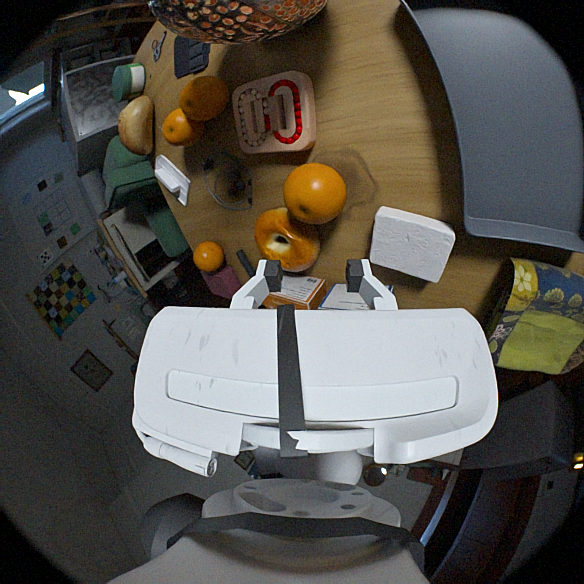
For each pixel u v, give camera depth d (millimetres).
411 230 180
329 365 84
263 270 134
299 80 134
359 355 85
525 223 103
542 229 88
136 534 504
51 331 1287
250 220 344
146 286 1271
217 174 309
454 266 194
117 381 2078
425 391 72
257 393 82
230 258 462
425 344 82
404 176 170
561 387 453
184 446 76
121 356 2147
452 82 71
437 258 179
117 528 485
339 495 60
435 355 78
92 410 1692
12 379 619
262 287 134
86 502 487
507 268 140
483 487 759
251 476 918
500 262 149
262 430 62
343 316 97
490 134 82
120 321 2128
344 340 90
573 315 68
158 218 984
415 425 60
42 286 1179
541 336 115
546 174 58
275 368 86
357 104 141
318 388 81
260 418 73
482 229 131
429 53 59
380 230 202
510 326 145
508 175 93
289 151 206
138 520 634
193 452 74
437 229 162
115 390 2040
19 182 615
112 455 1431
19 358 857
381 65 97
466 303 208
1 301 665
